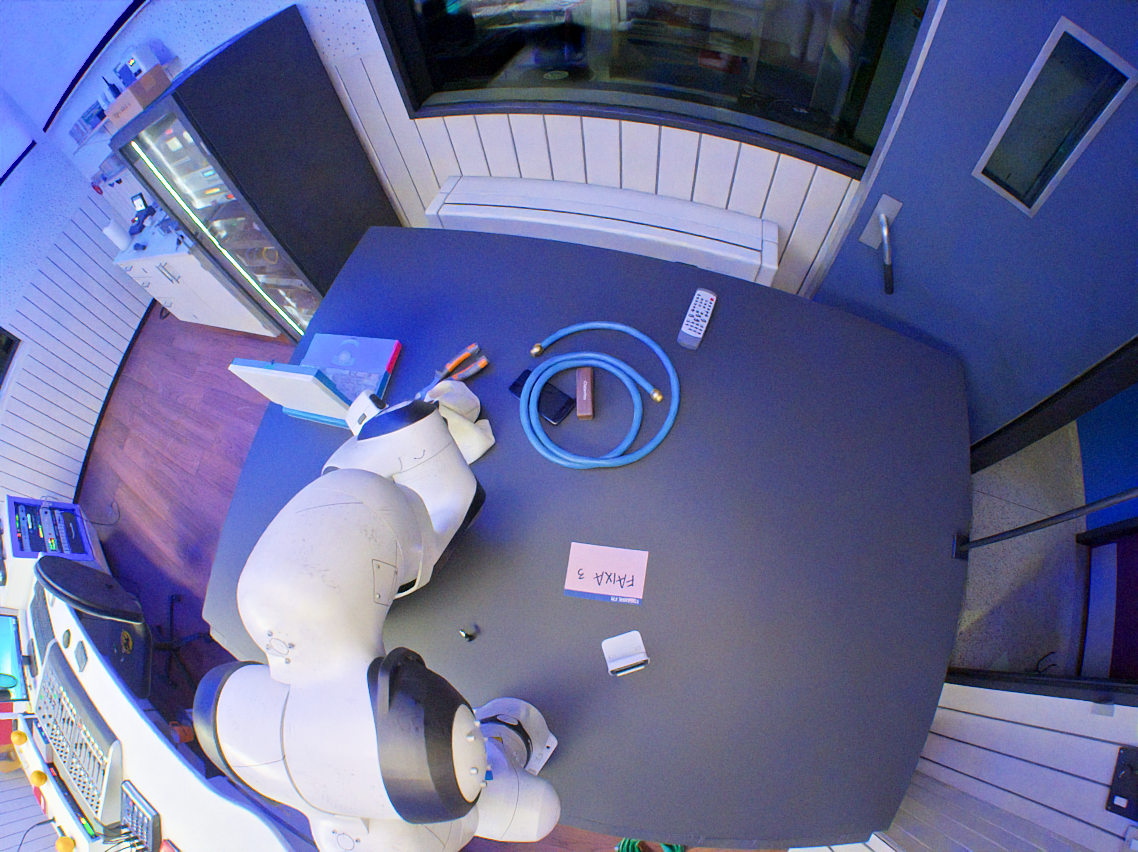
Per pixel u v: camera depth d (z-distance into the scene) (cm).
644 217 123.6
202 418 204.8
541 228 130.2
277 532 23.8
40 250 122.5
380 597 26.3
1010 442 113.8
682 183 119.8
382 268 115.9
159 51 67.6
